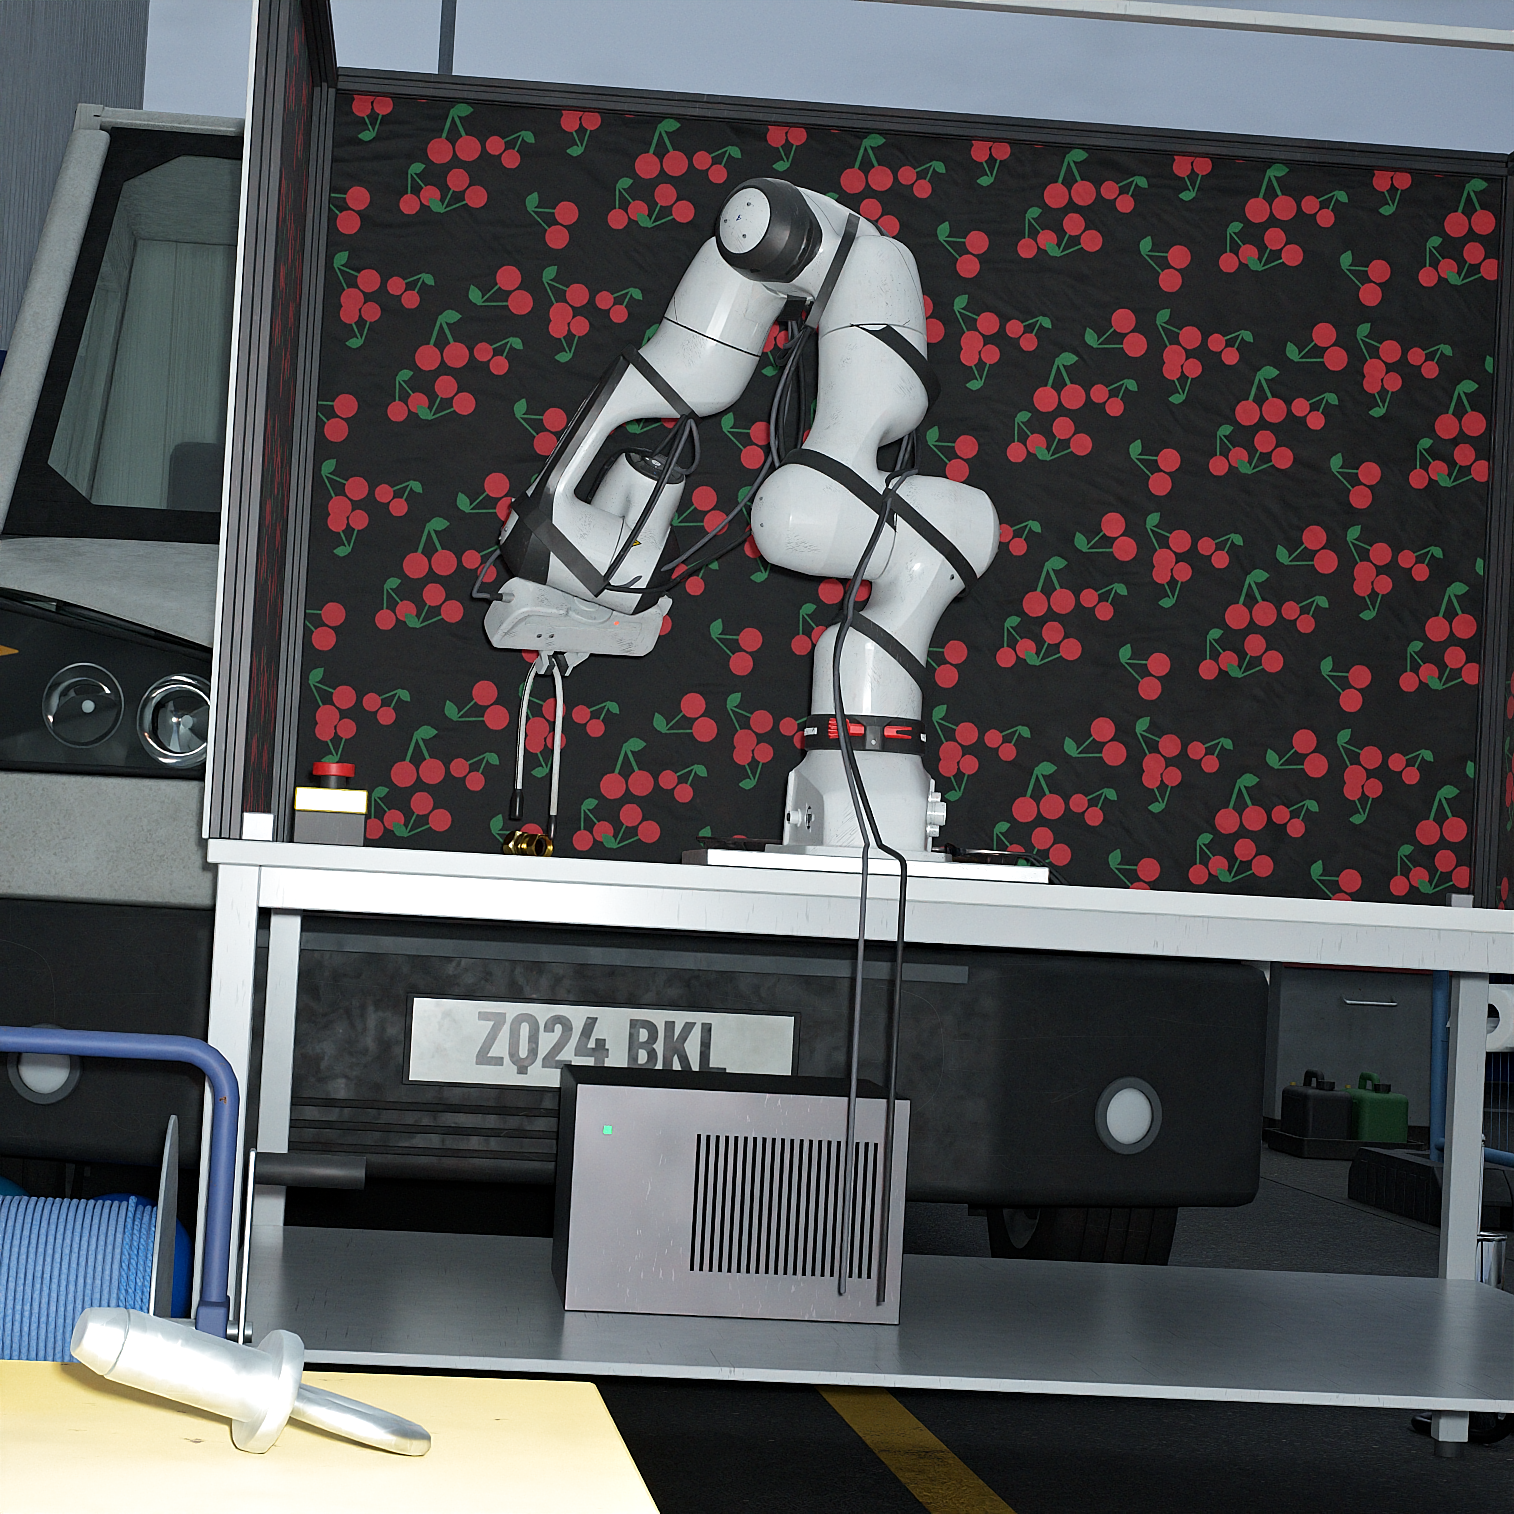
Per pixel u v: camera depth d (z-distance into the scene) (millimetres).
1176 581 4694
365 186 4613
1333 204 4731
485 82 4602
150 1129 4801
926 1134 4905
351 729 4588
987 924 3390
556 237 4634
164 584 5109
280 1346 741
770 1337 3641
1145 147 4680
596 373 4633
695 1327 3690
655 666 4627
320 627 4589
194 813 4853
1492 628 4701
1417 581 4724
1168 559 4694
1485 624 4707
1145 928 3404
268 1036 4517
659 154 4650
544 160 4636
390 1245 4341
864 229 3676
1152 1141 5026
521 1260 4251
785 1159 3799
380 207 4614
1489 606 4702
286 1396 734
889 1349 3596
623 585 3750
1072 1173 4973
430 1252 4286
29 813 4904
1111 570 4687
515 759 4606
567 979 4854
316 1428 784
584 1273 3775
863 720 3488
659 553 3761
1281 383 4716
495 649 4609
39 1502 676
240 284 3335
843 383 3545
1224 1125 5091
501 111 4633
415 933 4837
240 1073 3321
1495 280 4748
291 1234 4408
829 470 3500
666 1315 3781
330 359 4601
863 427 3521
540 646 3948
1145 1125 5024
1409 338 4734
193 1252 4924
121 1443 750
